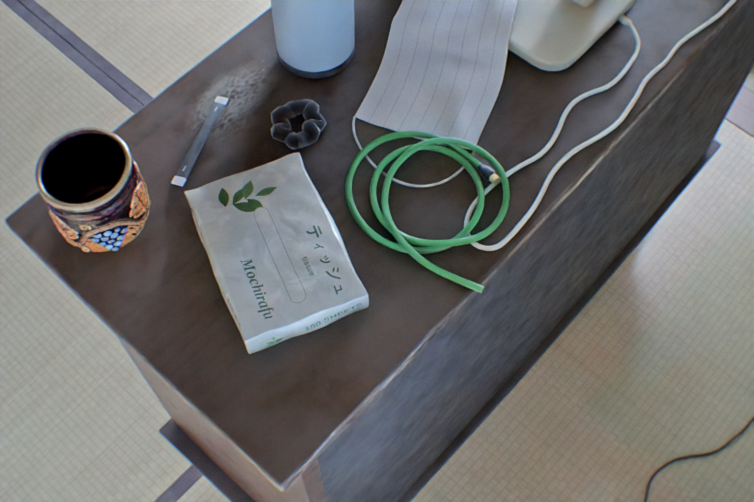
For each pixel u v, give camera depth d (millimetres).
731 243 1935
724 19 994
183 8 2261
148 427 1736
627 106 929
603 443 1722
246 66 957
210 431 1138
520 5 977
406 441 1144
